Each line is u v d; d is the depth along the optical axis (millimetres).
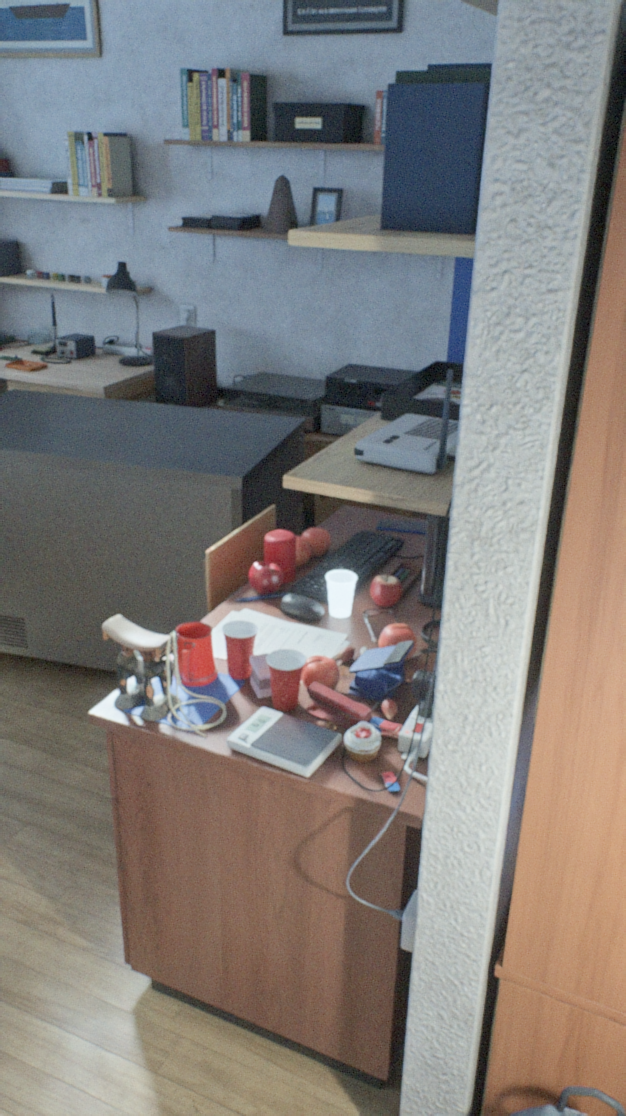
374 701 1901
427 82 1255
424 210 1300
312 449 3862
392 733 1779
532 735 1527
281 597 2323
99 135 4036
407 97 1255
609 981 1440
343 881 1730
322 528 2739
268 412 3918
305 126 3636
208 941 1962
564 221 1048
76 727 3067
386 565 2510
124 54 4063
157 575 3035
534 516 1191
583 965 1450
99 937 2275
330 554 2569
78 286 4417
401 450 1463
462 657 1314
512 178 1055
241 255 4175
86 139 4068
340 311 4072
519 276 1090
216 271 4257
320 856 1732
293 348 4234
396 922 1711
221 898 1895
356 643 2118
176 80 4006
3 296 4830
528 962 1495
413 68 3587
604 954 1425
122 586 3092
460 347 2104
